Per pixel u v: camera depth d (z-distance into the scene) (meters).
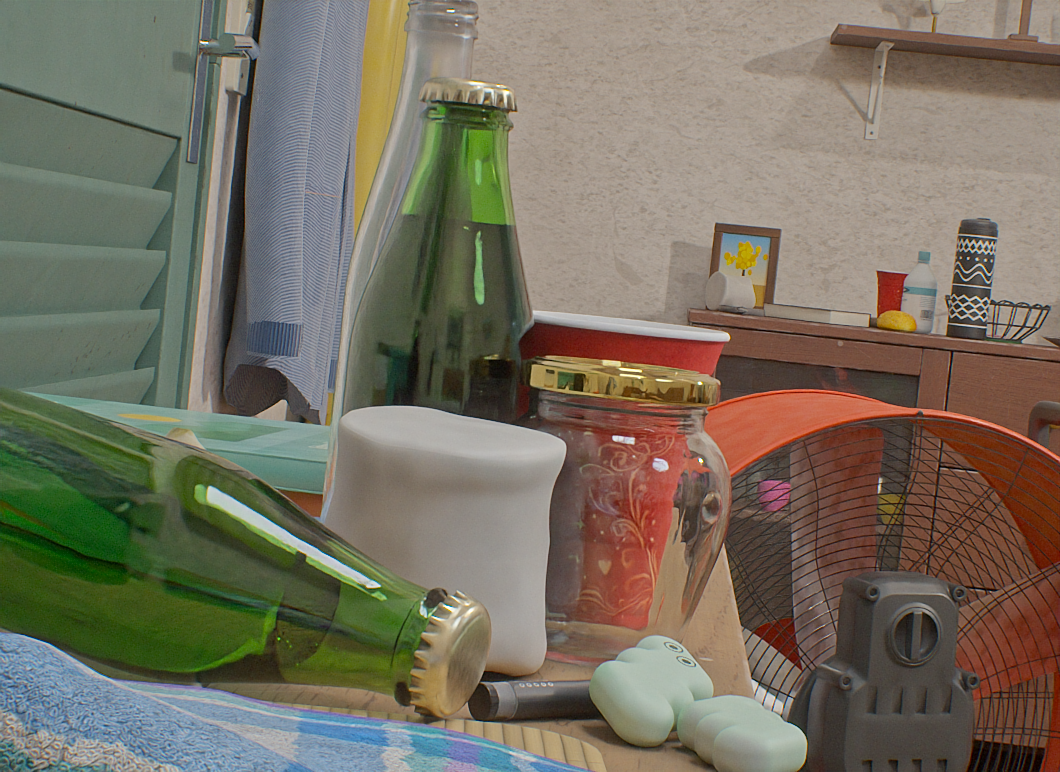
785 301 4.728
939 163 4.700
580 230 4.744
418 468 0.706
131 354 2.208
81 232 1.978
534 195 4.746
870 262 4.715
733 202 4.725
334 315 2.634
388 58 2.996
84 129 1.901
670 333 0.840
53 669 0.460
